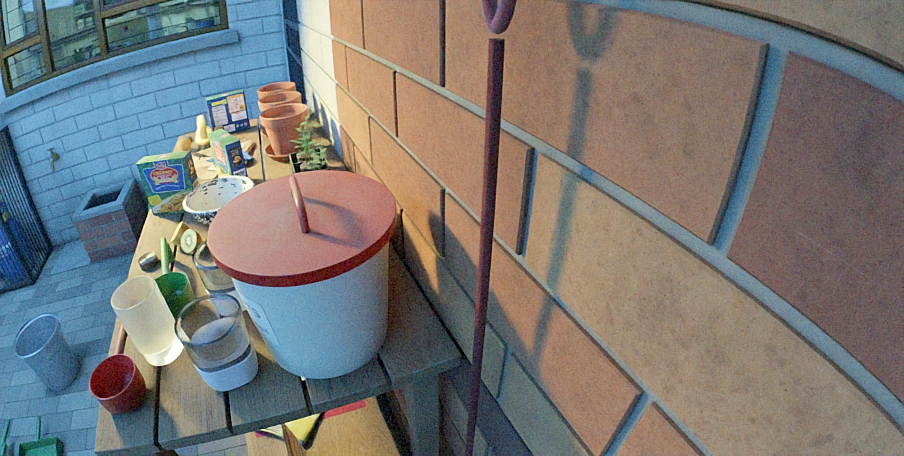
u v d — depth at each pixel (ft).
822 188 0.352
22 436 2.994
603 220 0.759
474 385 1.277
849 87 0.288
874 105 0.262
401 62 1.580
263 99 3.719
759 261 0.459
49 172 6.135
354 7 2.061
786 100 0.375
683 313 0.608
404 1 1.409
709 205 0.528
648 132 0.609
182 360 1.531
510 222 1.093
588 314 0.858
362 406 3.321
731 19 0.428
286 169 3.192
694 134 0.526
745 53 0.412
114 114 6.465
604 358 0.835
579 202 0.815
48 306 5.199
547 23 0.763
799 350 0.403
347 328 1.408
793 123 0.374
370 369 1.570
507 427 1.407
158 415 1.309
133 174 7.217
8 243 5.257
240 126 4.049
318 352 1.417
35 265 6.153
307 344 1.380
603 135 0.708
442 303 1.773
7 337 4.349
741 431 0.500
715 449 0.553
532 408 1.193
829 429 0.343
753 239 0.464
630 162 0.662
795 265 0.404
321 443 2.984
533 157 0.960
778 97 0.399
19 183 5.787
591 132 0.735
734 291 0.508
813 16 0.304
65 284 5.763
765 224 0.442
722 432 0.539
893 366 0.255
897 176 0.249
